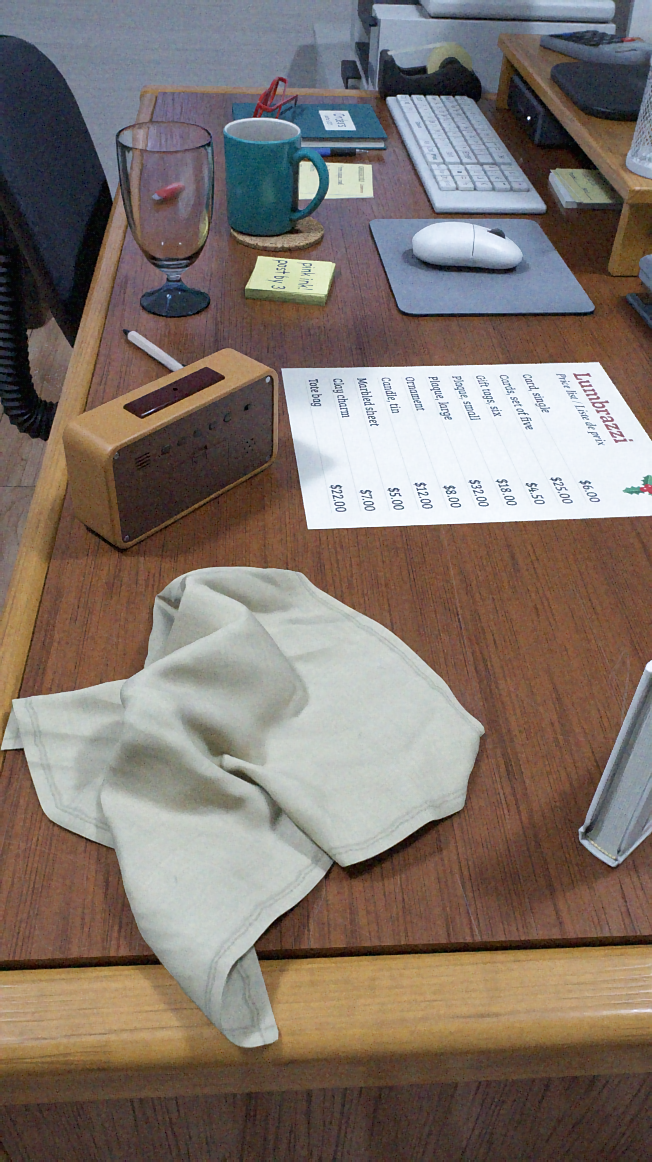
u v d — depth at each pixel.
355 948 0.421
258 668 0.496
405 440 0.725
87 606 0.575
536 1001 0.404
